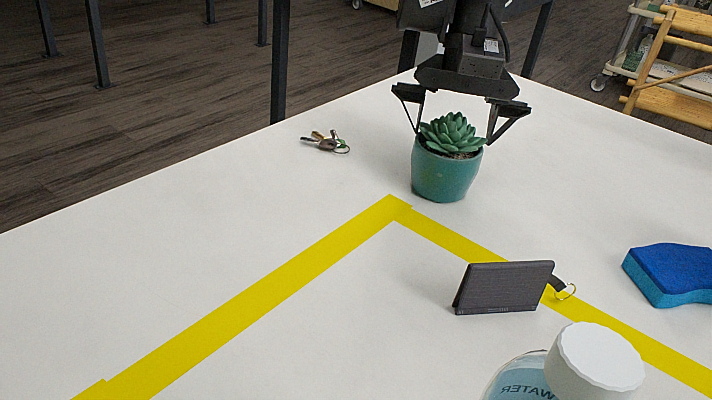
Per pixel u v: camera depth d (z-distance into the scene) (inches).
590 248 23.68
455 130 23.76
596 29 183.57
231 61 122.59
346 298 19.44
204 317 17.94
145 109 99.04
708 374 18.49
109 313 17.62
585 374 7.13
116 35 127.39
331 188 25.17
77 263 19.30
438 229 23.50
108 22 133.89
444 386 16.82
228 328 17.67
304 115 31.02
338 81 120.37
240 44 132.12
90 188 77.57
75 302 17.83
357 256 21.41
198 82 111.30
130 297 18.29
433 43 53.48
